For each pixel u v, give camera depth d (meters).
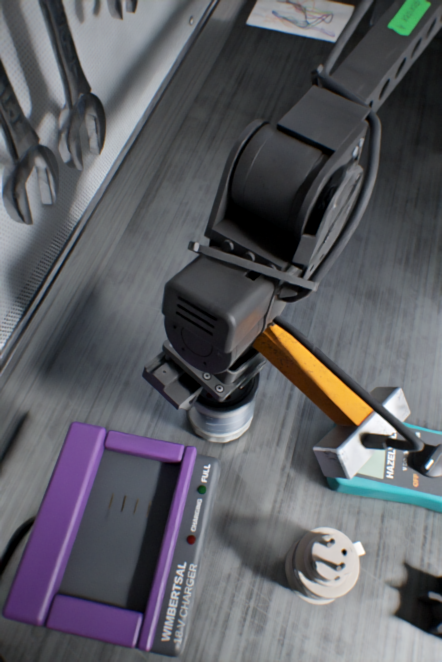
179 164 0.788
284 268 0.354
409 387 0.613
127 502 0.499
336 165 0.326
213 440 0.562
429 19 0.405
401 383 0.616
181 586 0.464
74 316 0.634
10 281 0.476
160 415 0.586
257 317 0.362
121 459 0.520
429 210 0.756
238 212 0.380
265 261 0.352
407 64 0.416
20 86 0.416
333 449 0.376
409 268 0.702
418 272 0.699
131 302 0.661
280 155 0.330
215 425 0.521
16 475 0.548
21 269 0.519
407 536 0.530
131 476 0.512
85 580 0.464
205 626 0.484
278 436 0.578
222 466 0.560
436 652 0.479
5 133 0.344
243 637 0.481
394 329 0.653
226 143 0.814
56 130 0.483
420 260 0.709
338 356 0.631
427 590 0.505
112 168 0.618
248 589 0.501
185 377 0.470
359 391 0.379
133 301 0.662
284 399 0.601
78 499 0.479
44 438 0.569
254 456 0.566
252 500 0.543
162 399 0.596
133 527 0.488
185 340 0.375
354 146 0.341
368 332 0.649
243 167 0.337
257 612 0.491
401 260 0.708
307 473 0.559
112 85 0.601
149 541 0.482
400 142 0.828
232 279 0.348
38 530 0.463
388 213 0.751
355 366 0.625
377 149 0.342
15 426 0.563
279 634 0.483
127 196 0.695
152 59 0.698
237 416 0.511
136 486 0.507
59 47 0.375
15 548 0.513
